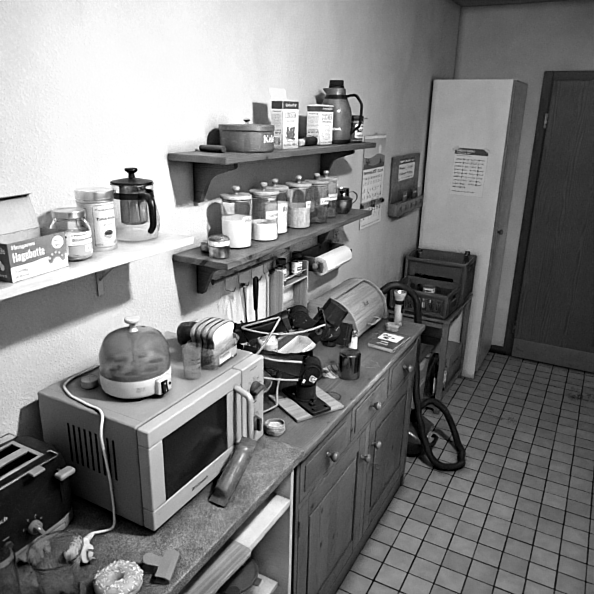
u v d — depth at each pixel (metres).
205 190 1.687
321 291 2.652
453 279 3.550
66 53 1.242
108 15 1.322
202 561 1.157
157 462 1.163
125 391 1.216
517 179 4.017
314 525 1.825
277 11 1.933
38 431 1.353
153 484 1.164
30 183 1.219
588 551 2.424
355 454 2.069
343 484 2.011
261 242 1.837
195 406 1.248
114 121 1.392
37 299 1.286
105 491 1.243
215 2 1.645
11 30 1.124
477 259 3.745
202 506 1.299
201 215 1.758
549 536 2.504
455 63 4.007
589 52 3.605
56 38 1.214
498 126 3.463
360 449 2.109
